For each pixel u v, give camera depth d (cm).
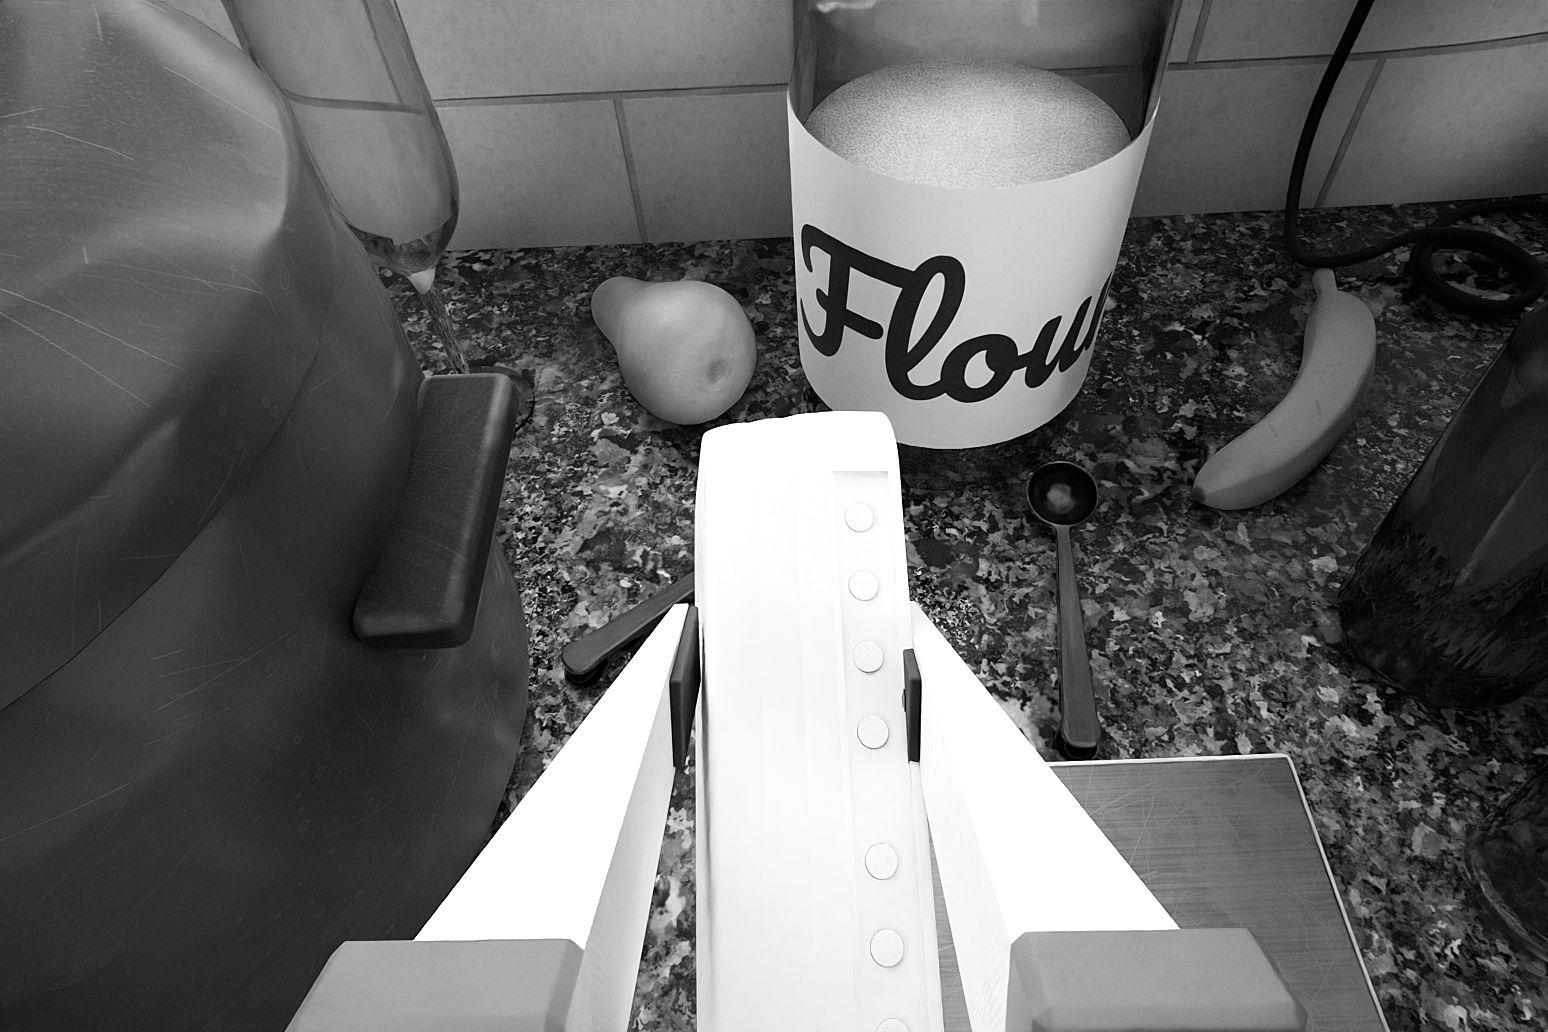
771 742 16.8
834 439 18.7
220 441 20.1
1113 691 40.1
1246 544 44.3
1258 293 54.5
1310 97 53.5
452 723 30.9
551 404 51.3
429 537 25.8
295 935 26.9
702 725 19.3
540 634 42.7
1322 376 46.2
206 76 23.9
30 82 21.0
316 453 23.2
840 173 35.8
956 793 13.1
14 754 18.3
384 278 58.0
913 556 44.5
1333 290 51.1
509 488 47.9
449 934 10.1
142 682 19.8
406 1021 8.5
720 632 17.3
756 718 16.9
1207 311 53.8
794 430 18.9
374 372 26.0
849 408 44.5
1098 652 41.2
